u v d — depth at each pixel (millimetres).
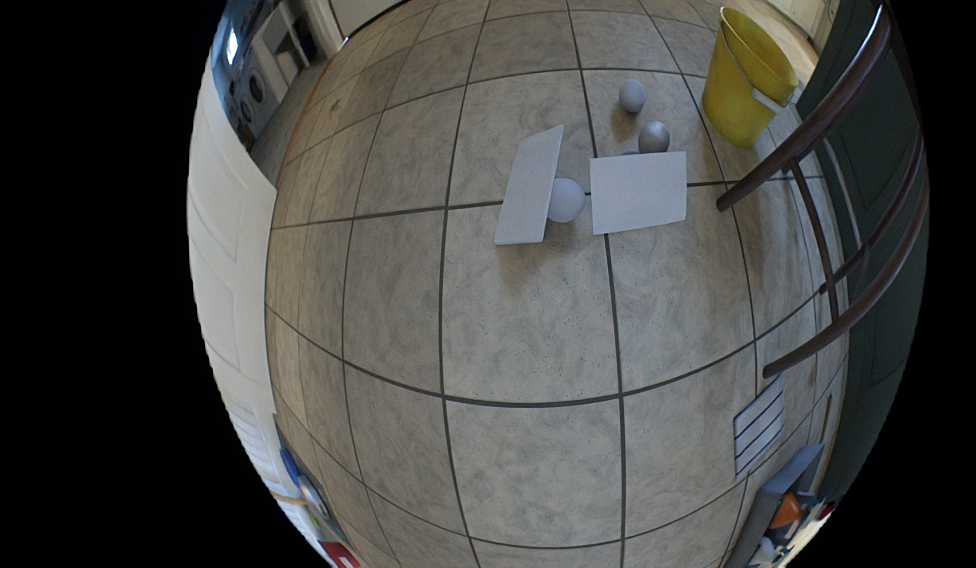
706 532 158
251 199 305
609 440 312
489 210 475
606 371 361
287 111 864
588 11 756
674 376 346
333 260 432
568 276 425
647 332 381
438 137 550
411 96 622
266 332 280
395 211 481
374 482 216
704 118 557
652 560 152
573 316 399
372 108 628
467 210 476
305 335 338
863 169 239
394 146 552
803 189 235
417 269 431
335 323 370
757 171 335
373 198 494
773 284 384
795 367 292
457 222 467
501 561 173
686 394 330
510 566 167
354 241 453
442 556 147
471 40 709
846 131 319
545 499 264
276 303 348
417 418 317
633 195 438
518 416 334
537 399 346
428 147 540
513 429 324
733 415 293
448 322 394
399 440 289
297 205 505
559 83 599
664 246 438
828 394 197
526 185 458
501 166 510
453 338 384
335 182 525
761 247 421
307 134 656
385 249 446
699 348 360
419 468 269
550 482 281
